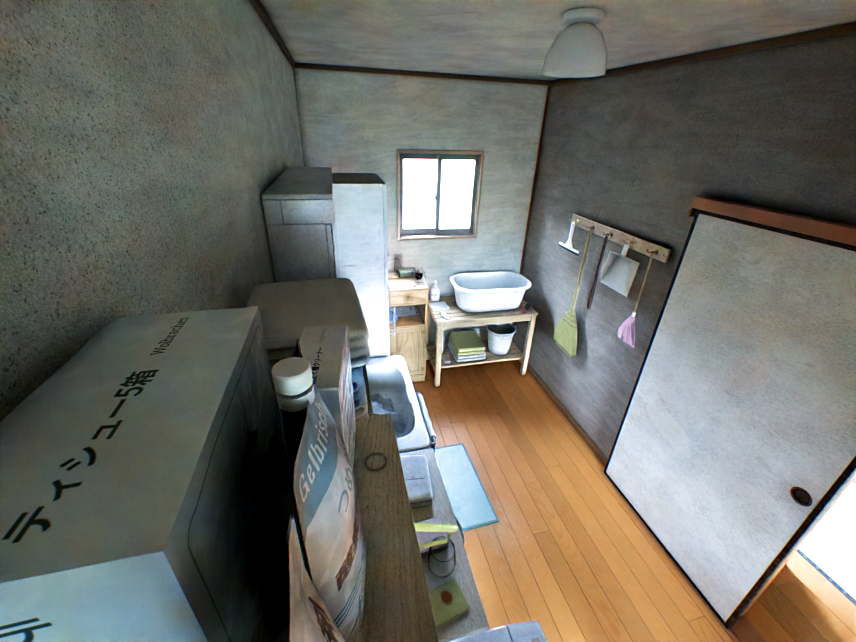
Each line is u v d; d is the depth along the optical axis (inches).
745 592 63.81
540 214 121.98
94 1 13.31
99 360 10.07
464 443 105.53
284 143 64.21
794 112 53.29
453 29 56.54
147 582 5.89
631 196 83.87
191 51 22.67
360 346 23.41
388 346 87.75
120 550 5.70
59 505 6.27
